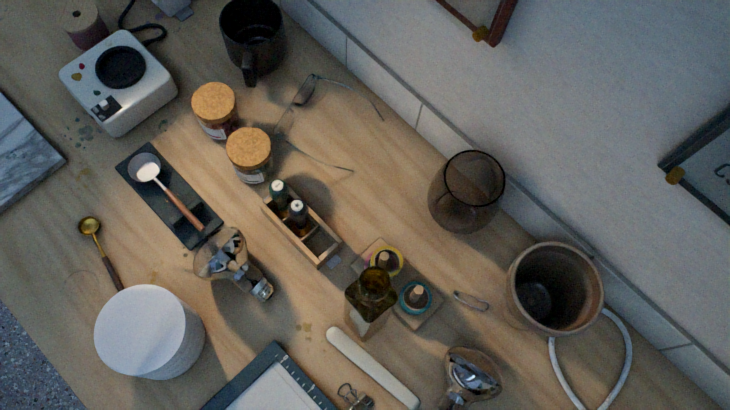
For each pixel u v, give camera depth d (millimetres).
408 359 722
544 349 735
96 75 778
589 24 472
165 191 749
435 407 703
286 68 863
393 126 838
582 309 683
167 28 878
